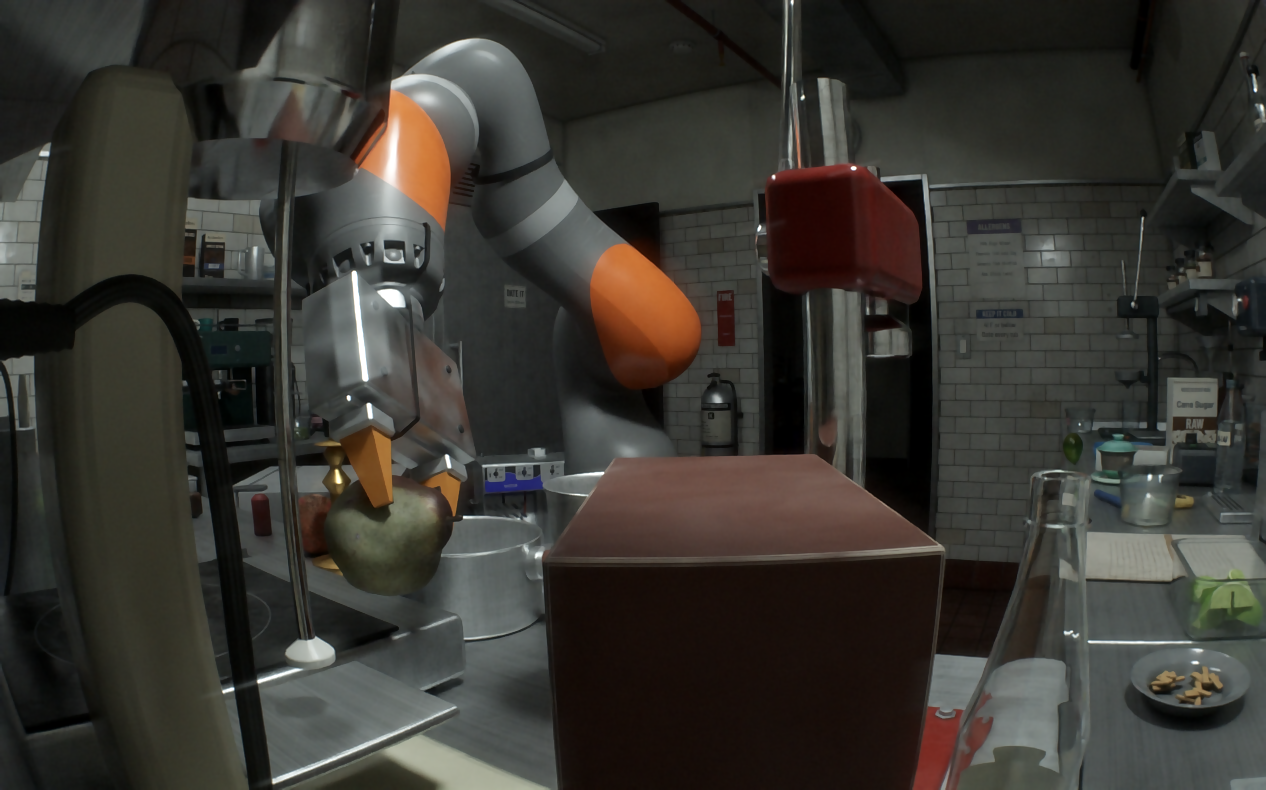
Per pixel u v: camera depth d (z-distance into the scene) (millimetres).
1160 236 2603
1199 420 1264
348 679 325
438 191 521
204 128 206
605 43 3181
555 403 3161
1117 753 325
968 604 3015
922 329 10037
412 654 478
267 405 2526
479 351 2770
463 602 614
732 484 217
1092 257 2819
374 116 256
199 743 201
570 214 934
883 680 134
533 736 445
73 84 448
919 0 2567
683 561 136
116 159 180
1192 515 851
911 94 3251
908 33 2922
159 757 186
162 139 194
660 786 138
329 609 502
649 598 136
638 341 964
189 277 2219
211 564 593
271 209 505
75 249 173
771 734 136
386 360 415
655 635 137
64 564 182
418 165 503
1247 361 1496
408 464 477
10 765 267
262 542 944
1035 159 2933
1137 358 2721
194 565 213
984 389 3169
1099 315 2821
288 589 542
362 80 239
